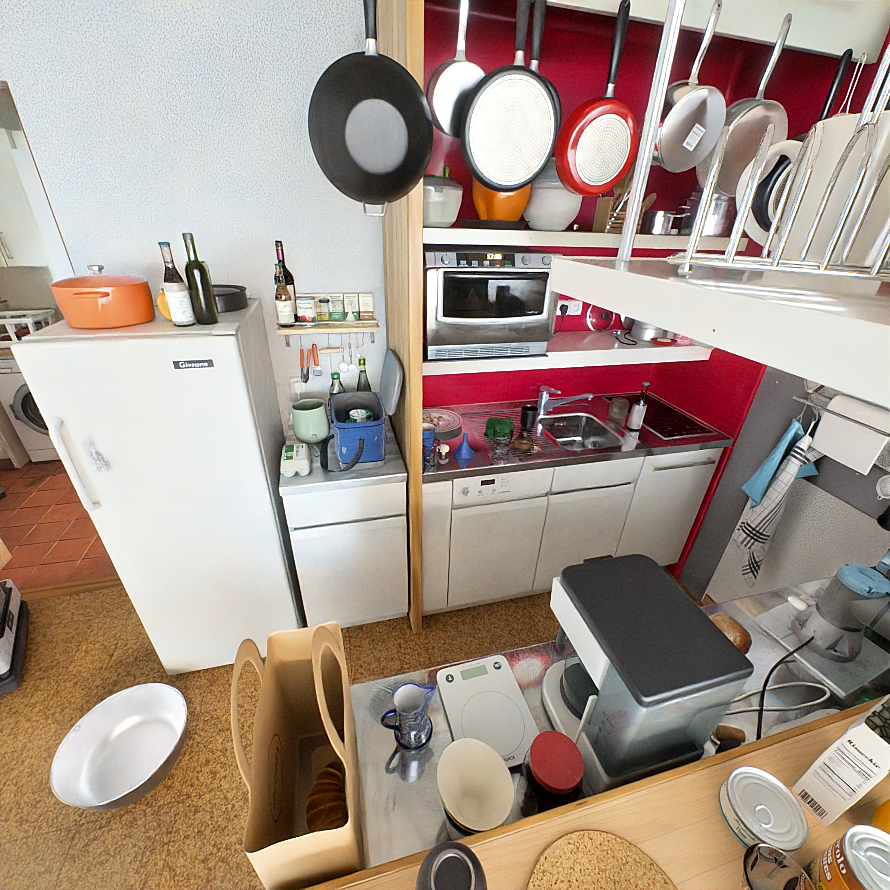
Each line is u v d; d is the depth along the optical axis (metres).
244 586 1.623
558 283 0.334
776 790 0.522
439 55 1.488
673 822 0.519
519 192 1.492
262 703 0.567
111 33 1.263
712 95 1.064
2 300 3.134
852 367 0.148
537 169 1.094
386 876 0.469
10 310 3.183
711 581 2.167
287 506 1.560
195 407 1.256
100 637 1.941
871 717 0.523
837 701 0.871
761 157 0.209
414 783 0.725
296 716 0.754
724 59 1.720
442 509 1.729
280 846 0.429
